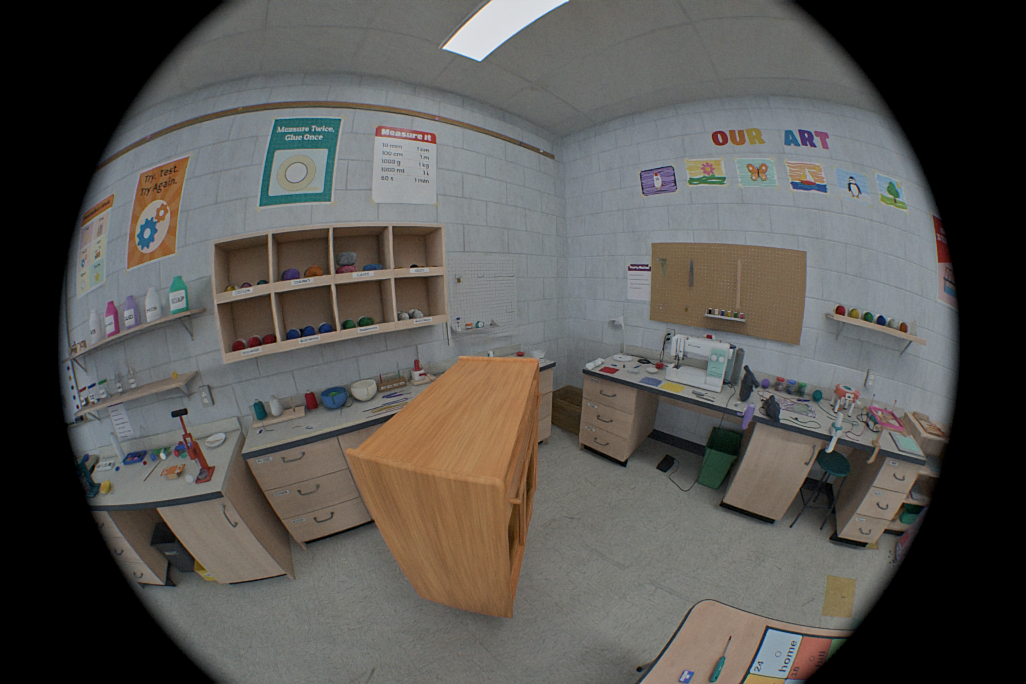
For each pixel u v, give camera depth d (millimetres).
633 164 1730
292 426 1008
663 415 1993
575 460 1930
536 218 2141
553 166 2160
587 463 1880
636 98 1319
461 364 1202
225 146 588
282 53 437
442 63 1022
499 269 1954
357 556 1015
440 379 1022
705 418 1697
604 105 1502
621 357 1994
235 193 749
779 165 863
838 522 461
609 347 2323
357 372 1442
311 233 1013
